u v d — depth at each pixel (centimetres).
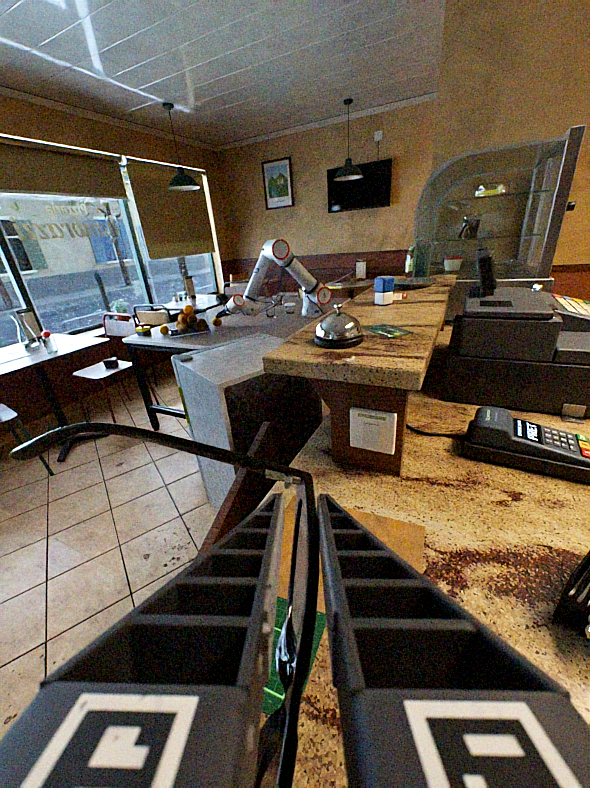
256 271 213.5
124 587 140.0
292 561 13.9
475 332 67.6
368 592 7.8
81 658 5.7
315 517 12.3
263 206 424.6
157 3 163.0
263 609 7.0
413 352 49.8
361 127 343.1
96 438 255.0
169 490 193.8
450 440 62.4
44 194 260.9
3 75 213.4
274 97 286.0
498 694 5.0
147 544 159.6
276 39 202.0
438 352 105.3
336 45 214.2
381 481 53.8
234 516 70.1
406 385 44.9
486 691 5.1
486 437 54.6
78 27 174.9
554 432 54.1
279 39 202.3
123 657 6.5
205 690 5.1
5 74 212.5
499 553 40.5
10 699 107.1
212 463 149.0
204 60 218.1
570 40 136.0
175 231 381.8
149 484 200.2
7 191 240.1
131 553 155.5
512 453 52.9
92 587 141.2
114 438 252.8
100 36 184.0
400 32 205.8
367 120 338.4
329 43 211.3
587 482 49.1
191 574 8.4
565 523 43.6
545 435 53.3
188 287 369.7
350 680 5.3
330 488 53.3
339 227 394.6
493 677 6.1
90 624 127.1
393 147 338.4
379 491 51.8
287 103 301.4
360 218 380.3
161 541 160.5
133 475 209.4
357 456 56.3
